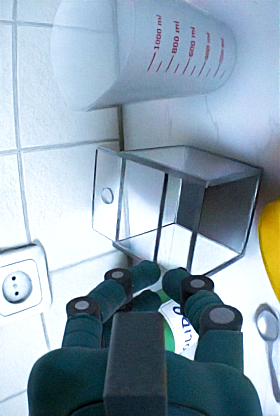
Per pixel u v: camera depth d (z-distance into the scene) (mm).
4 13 332
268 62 311
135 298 222
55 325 433
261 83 323
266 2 294
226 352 153
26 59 363
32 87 375
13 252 373
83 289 460
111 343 88
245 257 376
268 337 366
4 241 374
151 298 223
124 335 90
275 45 301
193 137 395
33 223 398
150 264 217
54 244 422
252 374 394
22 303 384
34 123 384
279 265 253
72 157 427
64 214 428
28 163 385
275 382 361
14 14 341
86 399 94
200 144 390
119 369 79
